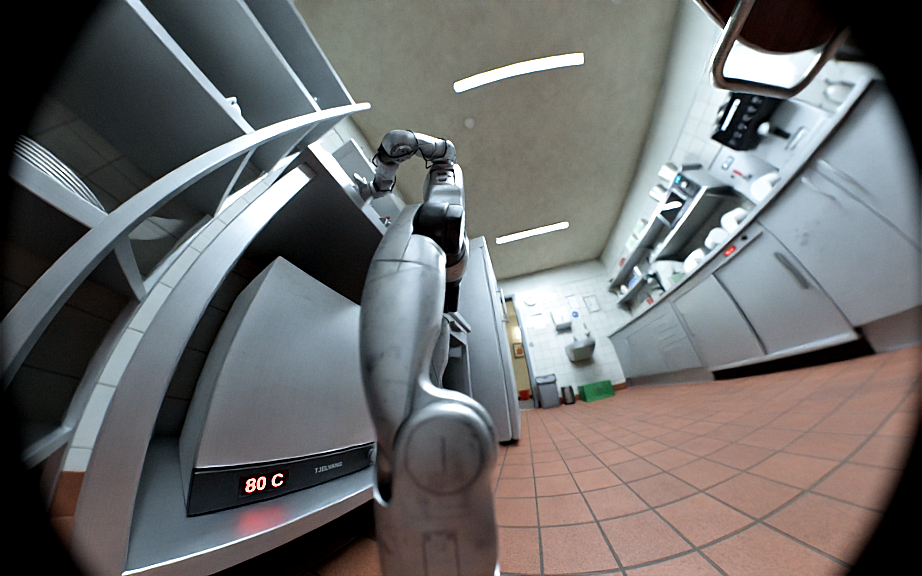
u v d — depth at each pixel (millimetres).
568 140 1400
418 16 553
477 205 2131
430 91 1036
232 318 234
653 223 1421
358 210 386
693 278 880
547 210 2215
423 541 67
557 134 1360
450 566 58
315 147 251
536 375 2563
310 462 209
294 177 234
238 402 147
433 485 91
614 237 2488
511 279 3599
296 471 180
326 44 575
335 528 233
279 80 250
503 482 506
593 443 672
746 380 461
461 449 106
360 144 1211
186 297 89
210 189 241
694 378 936
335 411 301
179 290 83
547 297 3138
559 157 1572
